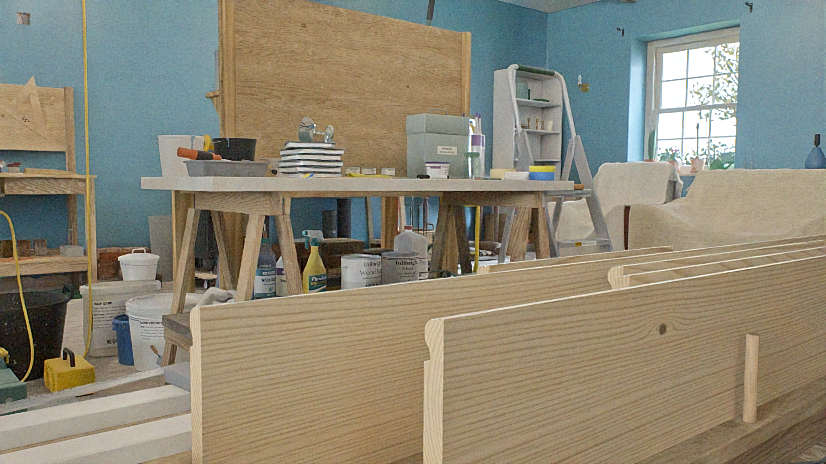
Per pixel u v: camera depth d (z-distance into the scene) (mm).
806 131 5621
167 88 4977
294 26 2748
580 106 7369
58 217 4564
